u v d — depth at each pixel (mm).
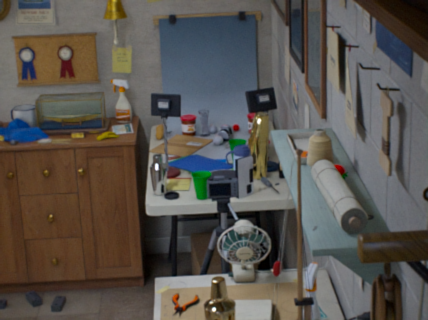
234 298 2977
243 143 4206
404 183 2010
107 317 4493
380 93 2212
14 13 4730
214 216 4938
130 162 4548
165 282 3107
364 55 2385
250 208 3828
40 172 4544
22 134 4575
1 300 4637
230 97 4885
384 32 2129
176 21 4753
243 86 4874
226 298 2558
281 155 2715
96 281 4780
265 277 3114
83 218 4631
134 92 4890
